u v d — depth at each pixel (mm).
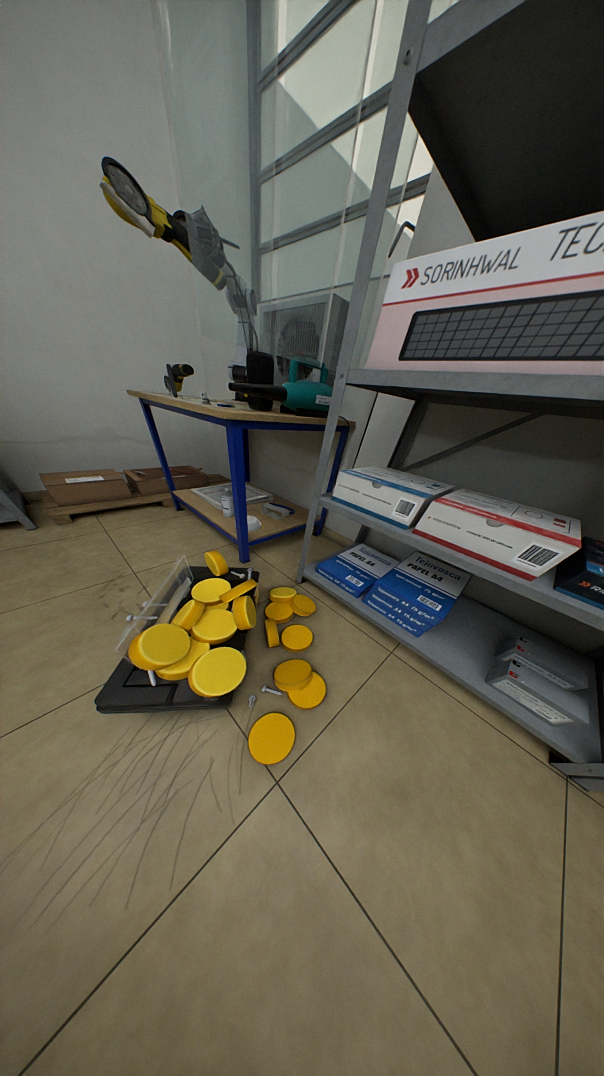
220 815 416
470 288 307
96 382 1172
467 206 410
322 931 336
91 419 1245
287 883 366
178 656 433
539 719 542
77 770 443
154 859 370
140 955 307
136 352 1195
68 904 331
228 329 1135
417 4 231
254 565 1038
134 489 1440
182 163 905
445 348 350
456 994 309
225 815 417
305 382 708
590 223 234
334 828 419
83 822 393
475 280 301
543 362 293
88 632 680
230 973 304
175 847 382
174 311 1189
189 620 497
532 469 628
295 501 1400
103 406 1243
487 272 292
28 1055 256
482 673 625
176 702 411
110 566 926
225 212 878
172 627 470
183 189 953
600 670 679
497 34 234
